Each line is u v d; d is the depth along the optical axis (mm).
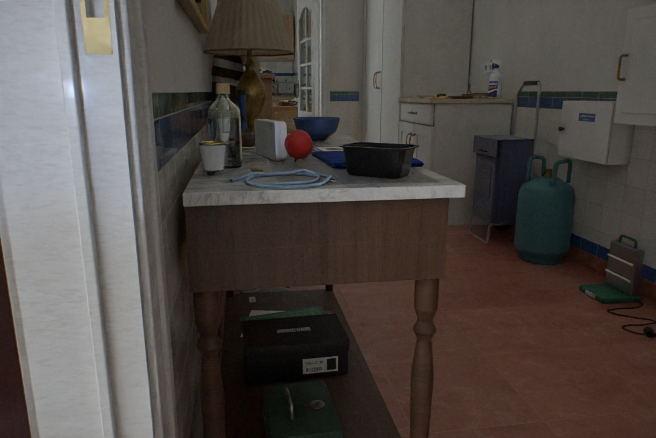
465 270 2837
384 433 1205
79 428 571
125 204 522
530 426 1517
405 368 1835
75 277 531
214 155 943
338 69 5460
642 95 2150
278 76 8795
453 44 4217
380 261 894
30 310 532
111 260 533
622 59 2259
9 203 504
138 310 550
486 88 4022
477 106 3583
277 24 1660
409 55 4182
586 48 2849
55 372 551
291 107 6801
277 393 1214
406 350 1962
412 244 896
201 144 941
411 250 898
